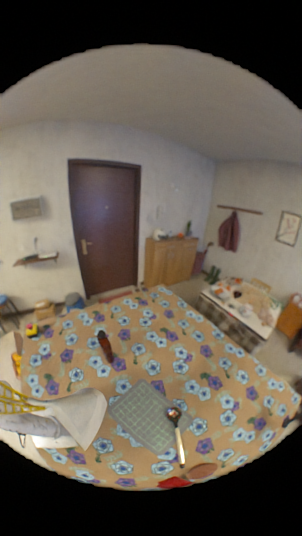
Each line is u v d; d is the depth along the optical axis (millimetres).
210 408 347
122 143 1363
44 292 1718
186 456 166
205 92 484
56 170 1175
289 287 1478
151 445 229
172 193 2070
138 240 2148
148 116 1029
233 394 380
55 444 153
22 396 76
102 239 1922
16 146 771
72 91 460
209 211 2693
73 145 1120
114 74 350
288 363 924
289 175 1069
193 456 160
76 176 1371
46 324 702
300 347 894
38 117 666
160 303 969
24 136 758
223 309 1109
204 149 1736
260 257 1913
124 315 846
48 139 938
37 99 374
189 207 2383
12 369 870
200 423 296
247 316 974
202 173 2169
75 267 1823
